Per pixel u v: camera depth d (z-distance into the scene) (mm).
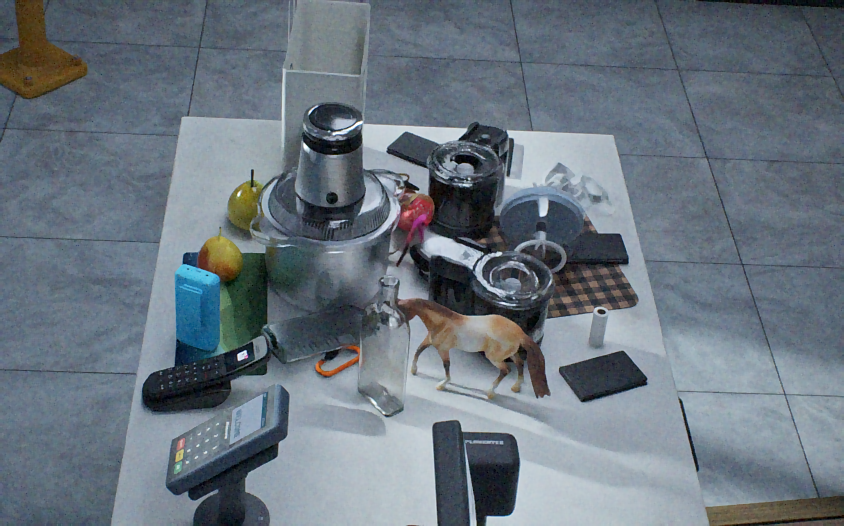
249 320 2203
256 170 2516
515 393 2122
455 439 1509
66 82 4419
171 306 2220
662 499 1979
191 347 2147
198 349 2145
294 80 2264
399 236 2397
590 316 2271
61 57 4482
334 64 2504
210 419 1838
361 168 2154
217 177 2492
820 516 3197
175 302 2110
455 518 1426
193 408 2048
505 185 2532
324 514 1916
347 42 2478
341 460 1994
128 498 1914
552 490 1978
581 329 2245
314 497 1938
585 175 2535
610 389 2128
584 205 2500
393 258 2351
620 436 2068
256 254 2329
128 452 1978
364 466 1988
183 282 2079
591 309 2282
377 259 2198
